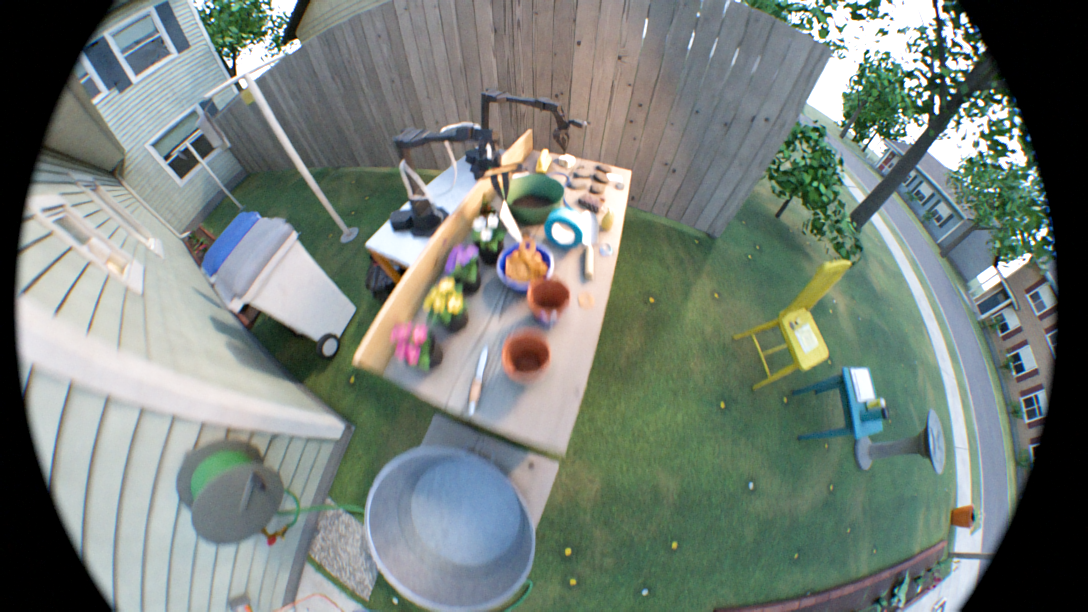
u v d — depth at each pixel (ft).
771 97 2.815
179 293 2.506
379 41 3.949
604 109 4.713
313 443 2.983
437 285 2.433
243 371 2.646
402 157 2.382
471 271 2.148
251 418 1.861
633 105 4.384
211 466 1.054
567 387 1.948
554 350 2.104
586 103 4.725
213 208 9.873
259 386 2.661
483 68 4.513
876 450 2.509
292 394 3.425
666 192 5.985
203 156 9.424
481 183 2.673
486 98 2.876
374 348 1.799
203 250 6.735
